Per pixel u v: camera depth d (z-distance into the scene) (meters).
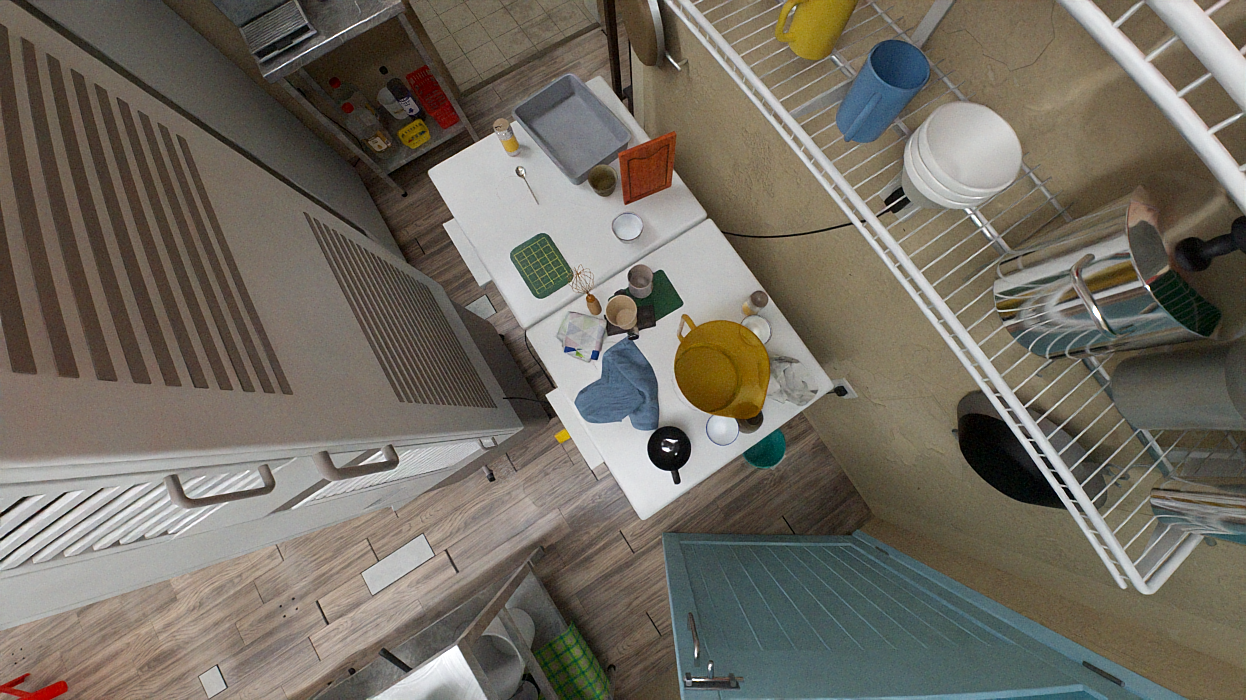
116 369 0.289
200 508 0.419
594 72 2.145
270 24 1.202
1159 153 0.370
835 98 0.535
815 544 1.582
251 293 0.481
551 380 1.839
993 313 0.665
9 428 0.210
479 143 1.084
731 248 1.025
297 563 1.695
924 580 1.193
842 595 1.118
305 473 0.500
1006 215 0.555
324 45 1.250
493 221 1.041
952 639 0.870
